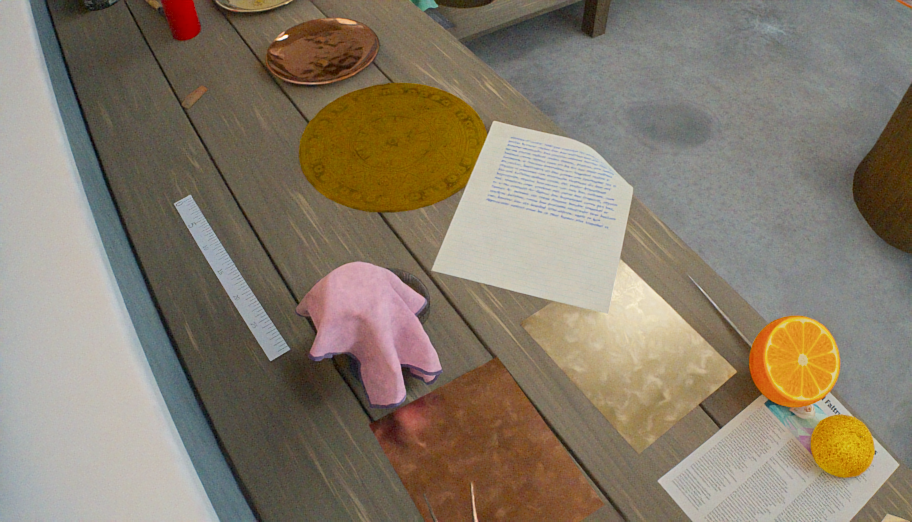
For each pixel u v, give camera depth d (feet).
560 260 2.691
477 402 2.322
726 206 6.565
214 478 1.729
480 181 2.946
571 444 2.231
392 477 2.159
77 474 1.023
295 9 3.805
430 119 3.191
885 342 5.601
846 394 5.298
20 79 1.684
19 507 0.980
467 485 2.143
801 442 2.214
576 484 2.144
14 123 1.566
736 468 2.165
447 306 2.564
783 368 2.158
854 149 7.144
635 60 7.996
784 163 6.962
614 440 2.238
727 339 2.477
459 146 3.079
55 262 1.291
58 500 0.993
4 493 0.992
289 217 2.827
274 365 2.402
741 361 2.419
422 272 2.658
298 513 2.078
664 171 6.843
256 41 3.611
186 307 2.548
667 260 2.701
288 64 3.456
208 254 2.697
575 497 2.117
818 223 6.450
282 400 2.320
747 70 7.961
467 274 2.647
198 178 2.967
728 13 8.764
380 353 2.031
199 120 3.212
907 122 5.699
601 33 8.283
